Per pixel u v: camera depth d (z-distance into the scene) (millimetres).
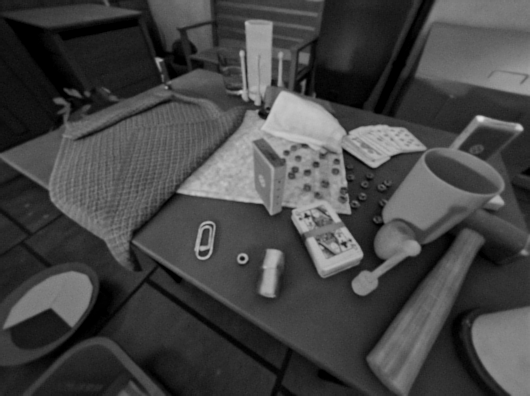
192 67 1881
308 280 239
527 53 1106
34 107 1351
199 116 463
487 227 249
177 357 778
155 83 1966
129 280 955
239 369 761
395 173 367
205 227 278
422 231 240
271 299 224
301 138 388
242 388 728
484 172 218
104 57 1546
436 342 203
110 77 1627
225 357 783
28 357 675
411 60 1521
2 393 700
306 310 218
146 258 1027
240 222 288
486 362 178
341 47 1226
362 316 216
